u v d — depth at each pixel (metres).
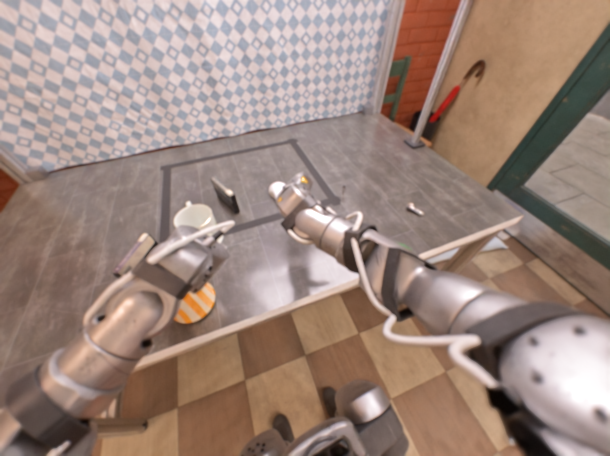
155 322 0.210
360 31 0.853
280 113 0.965
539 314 0.136
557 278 1.362
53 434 0.166
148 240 0.527
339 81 0.955
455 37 0.638
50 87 0.666
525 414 0.114
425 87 1.720
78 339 0.194
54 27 0.593
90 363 0.185
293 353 1.121
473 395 1.001
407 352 1.117
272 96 0.906
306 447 0.346
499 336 0.134
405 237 0.600
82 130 0.767
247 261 0.558
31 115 0.699
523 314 0.140
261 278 0.527
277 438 0.462
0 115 0.671
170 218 0.656
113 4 0.602
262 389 1.028
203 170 0.806
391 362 1.090
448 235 0.602
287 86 0.905
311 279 0.524
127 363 0.201
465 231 0.610
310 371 1.073
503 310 0.152
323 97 0.987
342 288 0.538
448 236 0.600
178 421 0.957
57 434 0.168
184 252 0.229
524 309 0.145
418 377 1.049
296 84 0.914
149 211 0.675
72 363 0.183
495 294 0.171
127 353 0.198
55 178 0.789
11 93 0.650
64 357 0.187
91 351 0.187
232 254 0.572
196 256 0.235
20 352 0.430
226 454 0.890
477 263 1.438
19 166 0.743
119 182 0.768
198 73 0.776
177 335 0.448
